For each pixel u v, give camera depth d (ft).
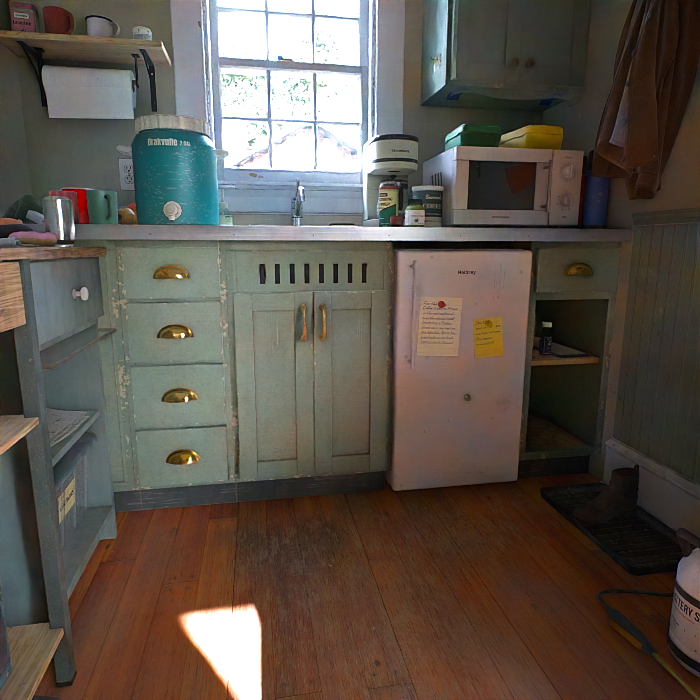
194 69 6.364
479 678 3.424
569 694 3.304
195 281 4.992
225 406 5.287
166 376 5.110
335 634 3.809
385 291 5.350
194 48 6.321
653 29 4.775
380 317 5.392
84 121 6.312
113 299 4.948
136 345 5.004
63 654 3.313
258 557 4.746
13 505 3.365
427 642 3.734
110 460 4.944
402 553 4.813
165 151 4.645
